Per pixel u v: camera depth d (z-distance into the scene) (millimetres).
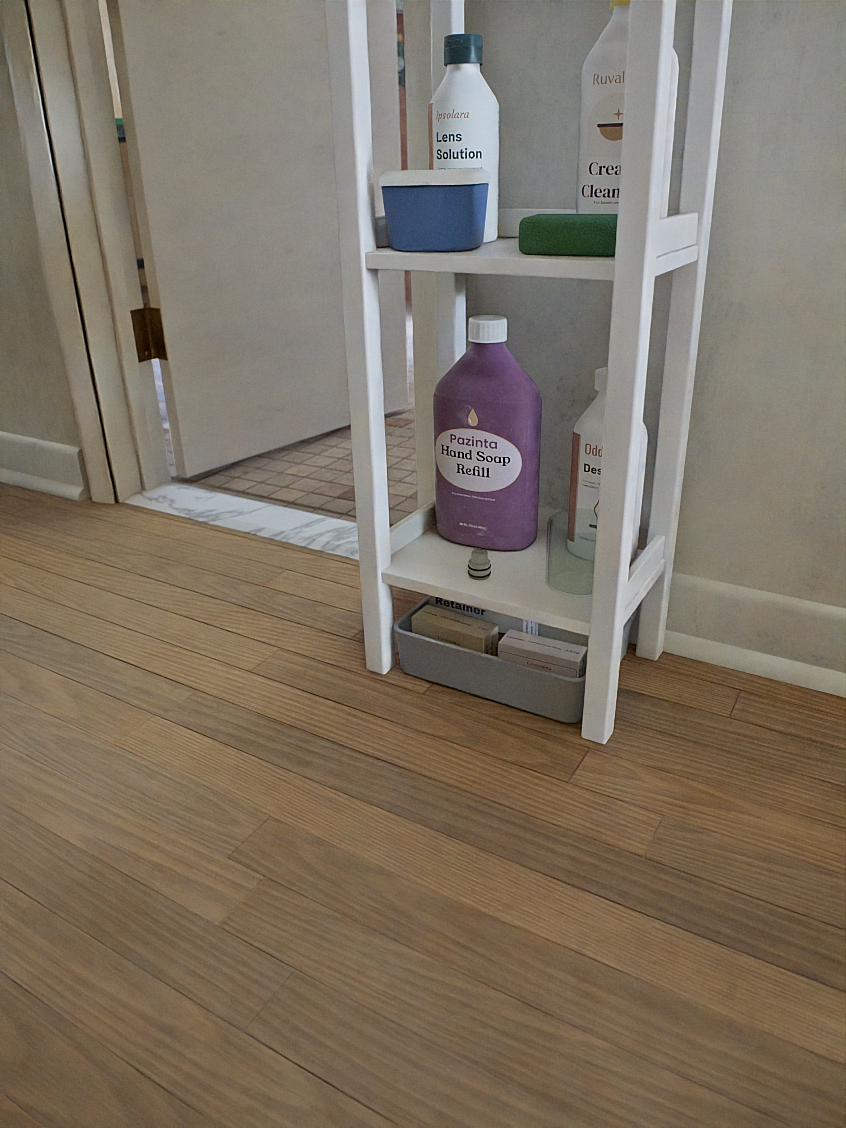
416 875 670
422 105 874
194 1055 533
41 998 572
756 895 641
